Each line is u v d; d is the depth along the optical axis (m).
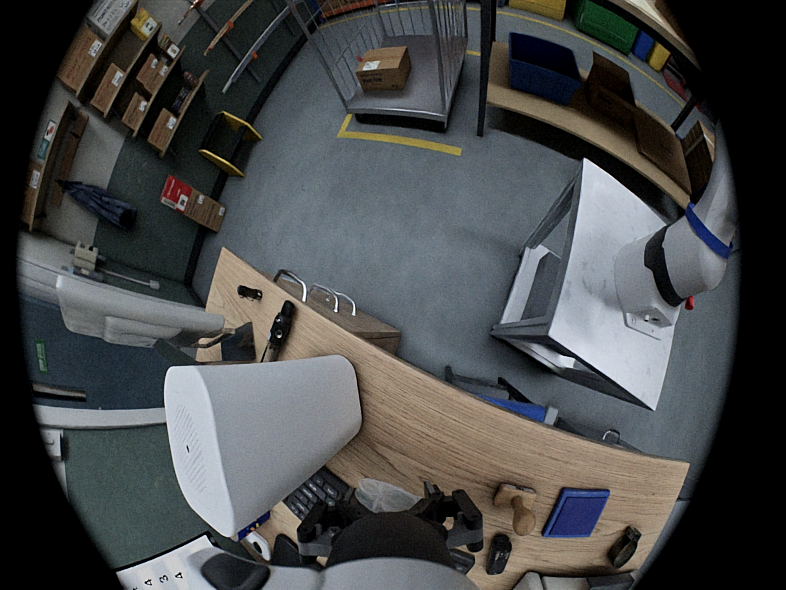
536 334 0.378
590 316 0.293
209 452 0.094
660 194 0.579
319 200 1.372
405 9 1.635
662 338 0.194
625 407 0.541
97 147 0.606
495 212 0.989
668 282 0.139
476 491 0.228
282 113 1.813
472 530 0.093
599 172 0.320
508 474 0.218
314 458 0.175
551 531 0.155
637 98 0.670
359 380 0.320
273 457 0.132
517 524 0.148
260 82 1.887
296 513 0.279
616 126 0.600
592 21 0.737
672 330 0.184
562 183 0.879
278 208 1.503
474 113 1.129
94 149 0.584
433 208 1.103
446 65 1.075
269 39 1.719
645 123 0.490
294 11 0.659
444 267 1.028
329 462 0.307
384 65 1.033
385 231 1.168
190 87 1.224
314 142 1.522
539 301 0.640
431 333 0.989
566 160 0.884
